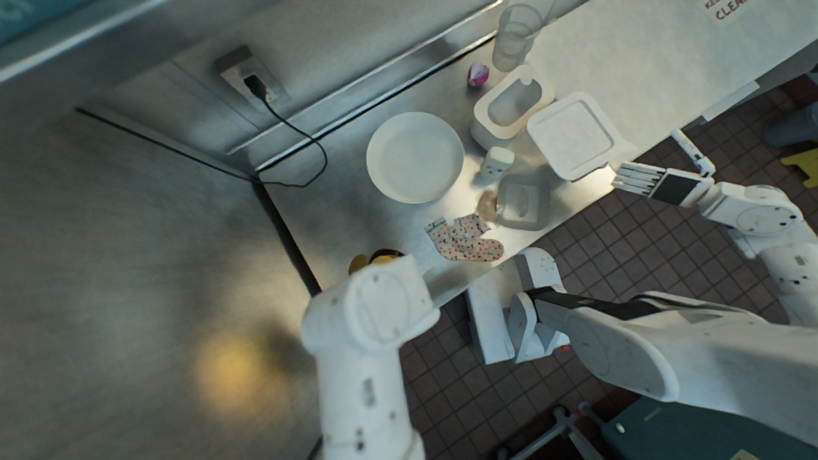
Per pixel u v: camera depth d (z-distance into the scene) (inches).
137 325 10.66
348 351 7.67
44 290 8.78
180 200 16.88
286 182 28.61
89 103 14.79
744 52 32.33
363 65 25.73
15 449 6.64
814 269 16.92
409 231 27.67
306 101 25.67
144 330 10.78
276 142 27.08
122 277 11.18
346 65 24.56
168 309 12.17
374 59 25.85
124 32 6.71
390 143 29.05
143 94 17.27
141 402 9.39
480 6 27.66
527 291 37.04
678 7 33.44
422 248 27.37
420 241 27.49
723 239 62.66
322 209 28.10
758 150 66.31
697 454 37.44
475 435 56.02
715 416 40.29
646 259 61.96
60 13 6.34
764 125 67.42
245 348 14.84
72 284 9.54
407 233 27.63
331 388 7.55
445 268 27.02
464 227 27.11
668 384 13.77
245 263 19.18
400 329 8.40
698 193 20.73
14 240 8.82
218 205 20.25
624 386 17.29
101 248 11.09
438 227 27.61
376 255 26.73
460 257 27.08
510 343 44.40
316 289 27.24
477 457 55.34
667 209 63.92
